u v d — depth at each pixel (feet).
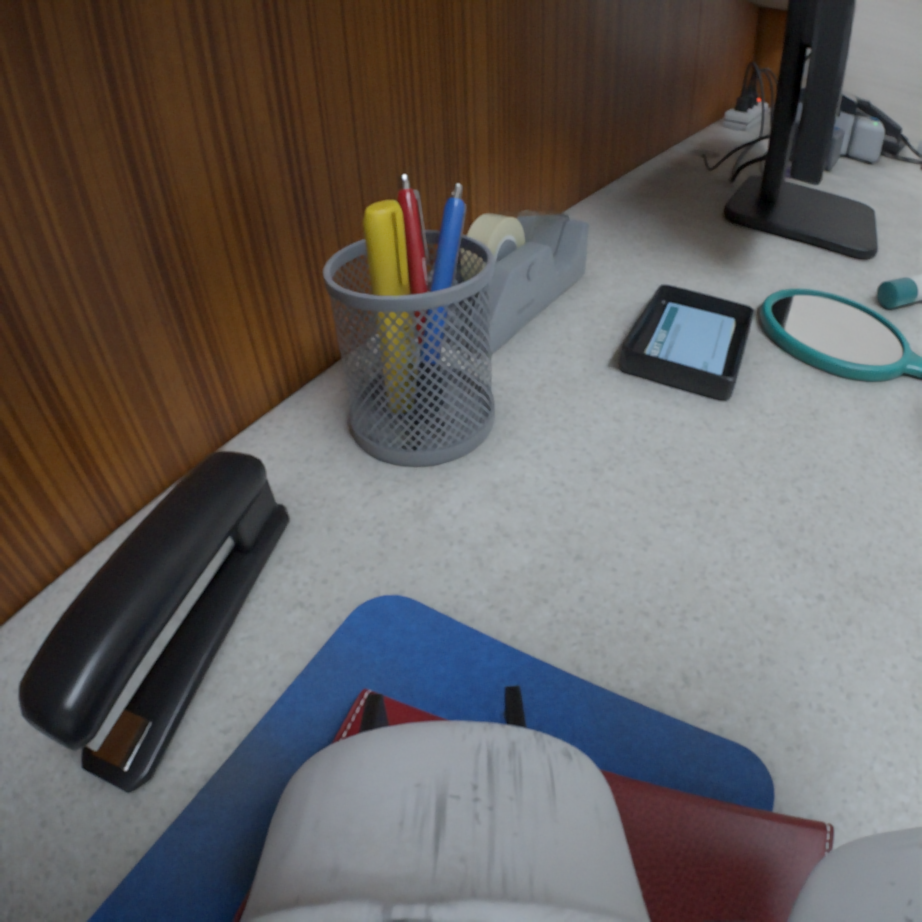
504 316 1.232
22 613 0.759
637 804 0.528
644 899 0.451
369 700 0.457
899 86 3.699
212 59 0.746
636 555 0.834
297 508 0.931
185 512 0.694
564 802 0.305
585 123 1.893
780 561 0.805
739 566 0.805
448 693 0.671
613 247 1.706
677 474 0.958
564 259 1.462
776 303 1.372
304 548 0.867
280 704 0.660
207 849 0.517
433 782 0.308
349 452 1.031
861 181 2.544
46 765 0.580
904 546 0.801
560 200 1.939
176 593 0.635
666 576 0.802
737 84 3.909
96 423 0.821
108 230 0.727
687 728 0.616
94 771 0.568
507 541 0.867
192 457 1.017
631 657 0.708
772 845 0.475
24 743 0.599
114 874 0.489
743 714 0.632
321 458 1.021
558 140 1.772
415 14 1.048
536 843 0.269
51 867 0.482
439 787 0.304
